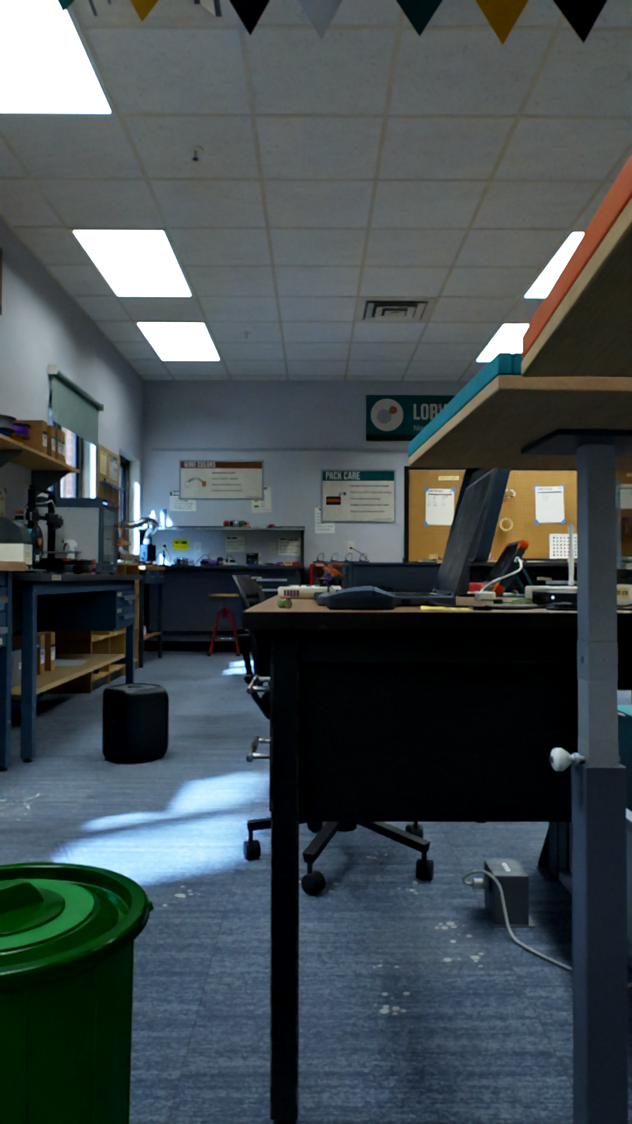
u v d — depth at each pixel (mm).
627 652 1190
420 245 5259
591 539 832
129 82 3532
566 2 2517
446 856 2333
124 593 5195
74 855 2334
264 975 1634
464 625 1142
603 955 815
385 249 5325
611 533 834
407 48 3301
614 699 828
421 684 1230
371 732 1228
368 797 1225
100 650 6069
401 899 2021
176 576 8834
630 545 8839
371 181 4405
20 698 3546
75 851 2368
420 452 963
